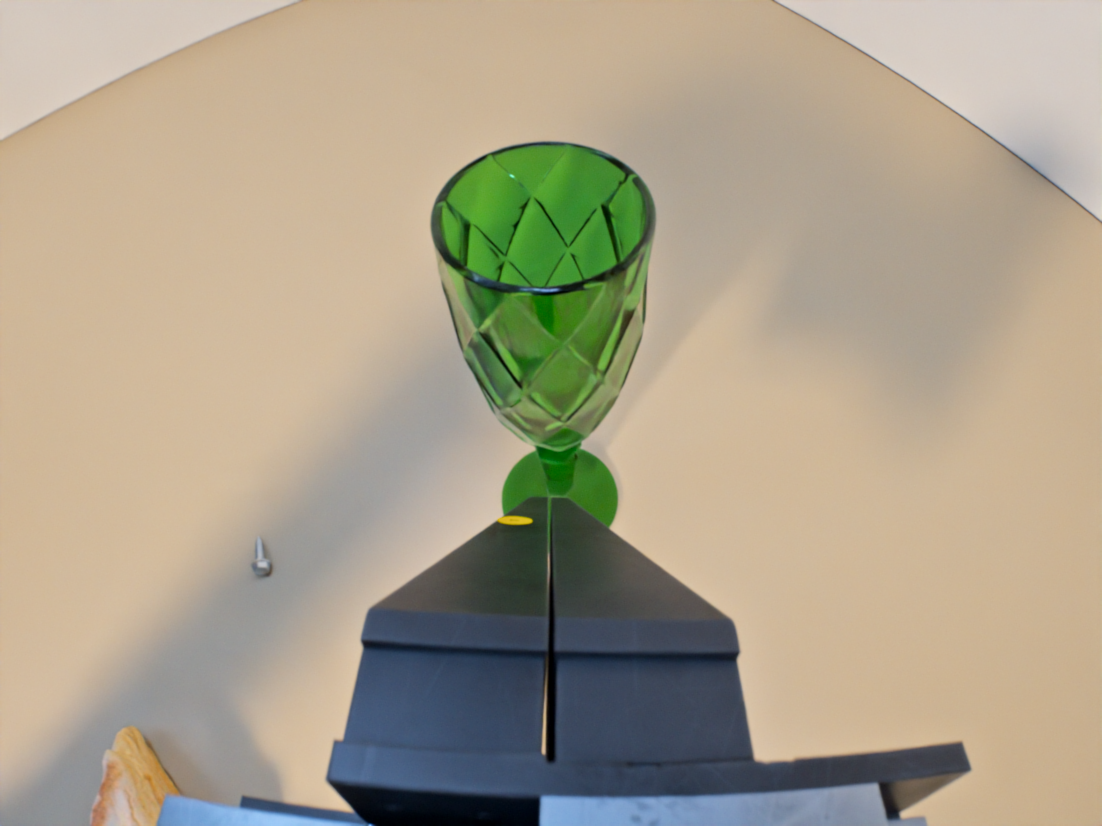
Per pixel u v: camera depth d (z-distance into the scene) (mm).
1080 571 301
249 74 582
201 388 378
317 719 278
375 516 332
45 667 285
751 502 332
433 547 323
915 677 280
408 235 442
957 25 475
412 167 483
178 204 476
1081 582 298
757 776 64
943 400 362
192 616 303
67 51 550
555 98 529
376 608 81
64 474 347
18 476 347
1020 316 396
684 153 485
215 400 373
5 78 527
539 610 84
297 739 273
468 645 78
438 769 64
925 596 301
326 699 283
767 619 299
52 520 331
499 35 594
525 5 630
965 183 469
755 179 468
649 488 338
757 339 388
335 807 257
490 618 81
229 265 435
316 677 288
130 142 534
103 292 428
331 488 341
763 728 273
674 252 427
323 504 336
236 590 311
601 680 77
